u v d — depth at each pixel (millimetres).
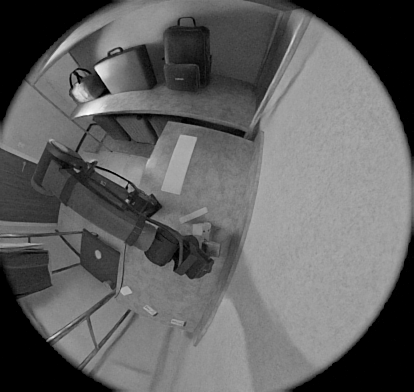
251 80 572
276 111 333
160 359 349
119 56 271
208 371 105
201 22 213
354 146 64
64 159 105
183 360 277
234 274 347
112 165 1430
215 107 523
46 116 551
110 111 544
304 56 108
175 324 390
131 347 370
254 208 386
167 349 483
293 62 170
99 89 502
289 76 215
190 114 519
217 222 481
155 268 447
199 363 165
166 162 523
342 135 82
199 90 550
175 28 182
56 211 1235
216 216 485
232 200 496
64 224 1269
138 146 1340
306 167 170
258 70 472
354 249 51
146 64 384
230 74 578
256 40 265
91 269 962
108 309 665
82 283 756
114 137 1246
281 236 200
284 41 172
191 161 523
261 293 178
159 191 502
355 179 66
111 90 531
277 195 261
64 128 1005
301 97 175
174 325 388
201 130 552
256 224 334
